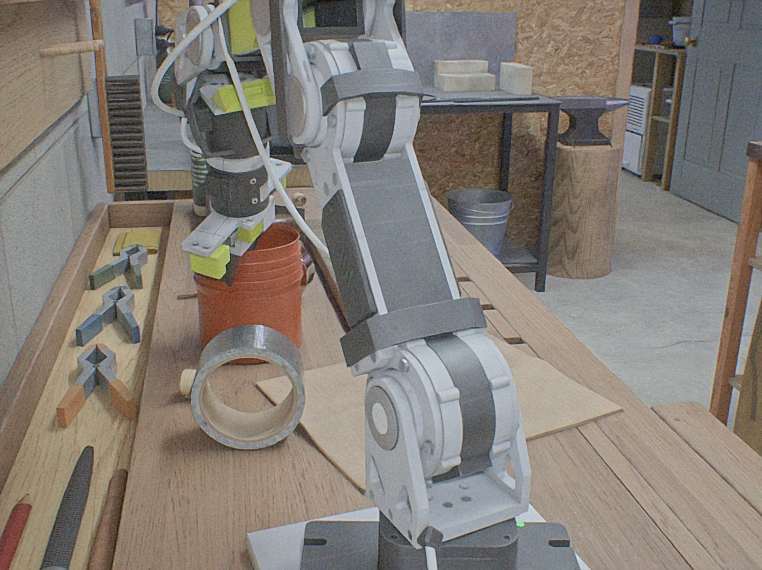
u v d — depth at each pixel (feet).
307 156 1.766
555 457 2.330
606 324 10.717
